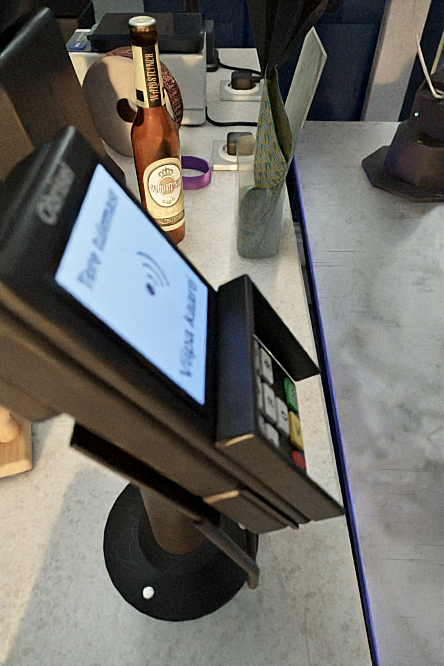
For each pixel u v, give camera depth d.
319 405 0.402
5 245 0.109
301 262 1.946
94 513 0.338
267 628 0.290
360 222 0.787
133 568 0.306
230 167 0.673
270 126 0.425
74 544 0.323
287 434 0.213
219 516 0.203
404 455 0.494
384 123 1.053
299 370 0.251
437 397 0.544
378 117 1.505
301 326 0.466
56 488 0.350
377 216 0.799
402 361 0.581
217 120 0.795
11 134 0.410
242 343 0.178
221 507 0.195
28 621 0.292
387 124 1.050
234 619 0.293
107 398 0.136
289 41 0.409
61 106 0.487
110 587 0.305
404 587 0.408
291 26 0.384
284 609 0.297
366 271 0.699
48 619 0.292
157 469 0.169
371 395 0.546
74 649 0.282
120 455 0.162
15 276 0.106
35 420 0.152
